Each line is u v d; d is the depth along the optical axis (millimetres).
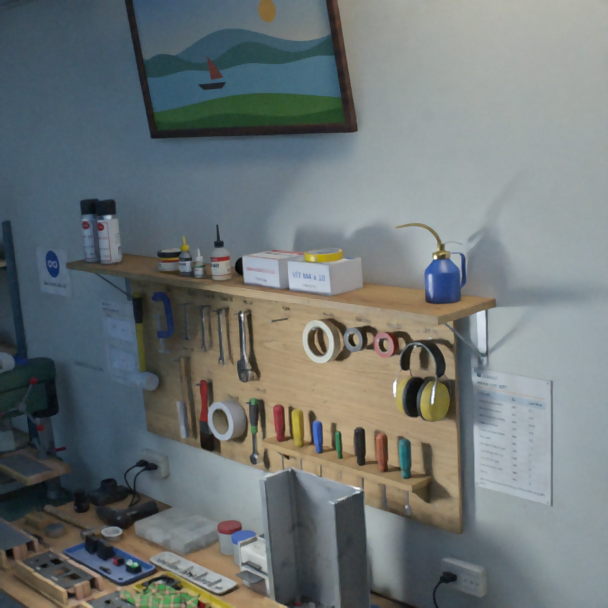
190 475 3231
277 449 2702
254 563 2690
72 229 3477
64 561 2834
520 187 2101
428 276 2189
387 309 2174
